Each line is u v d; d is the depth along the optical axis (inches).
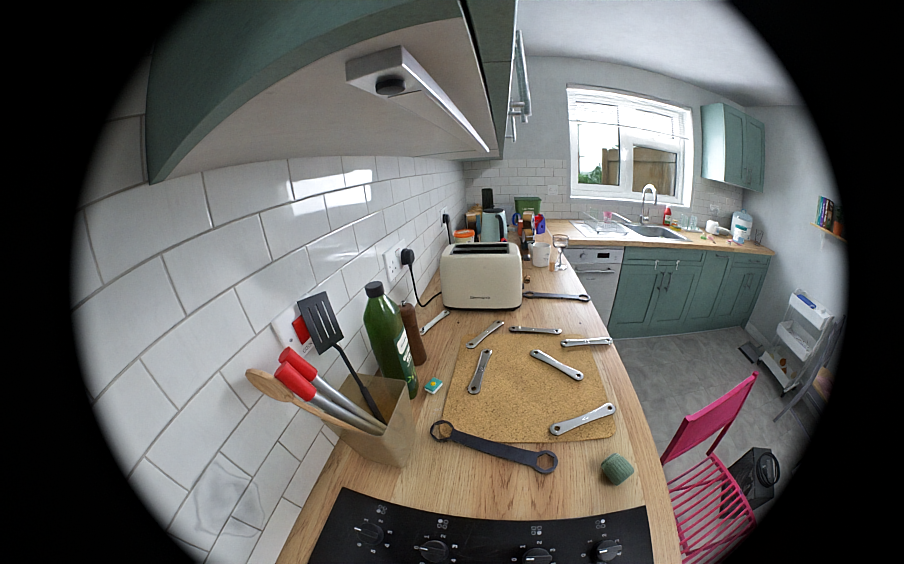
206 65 2.08
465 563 7.27
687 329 64.20
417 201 34.69
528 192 75.79
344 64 3.22
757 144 35.19
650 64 42.53
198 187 6.29
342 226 17.89
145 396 3.33
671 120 54.16
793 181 25.25
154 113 2.55
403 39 2.78
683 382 48.06
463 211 74.57
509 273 28.51
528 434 15.33
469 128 11.16
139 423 2.60
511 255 28.09
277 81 2.92
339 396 12.62
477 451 14.68
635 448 12.14
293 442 11.03
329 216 16.23
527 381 20.13
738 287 50.88
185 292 6.09
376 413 14.93
